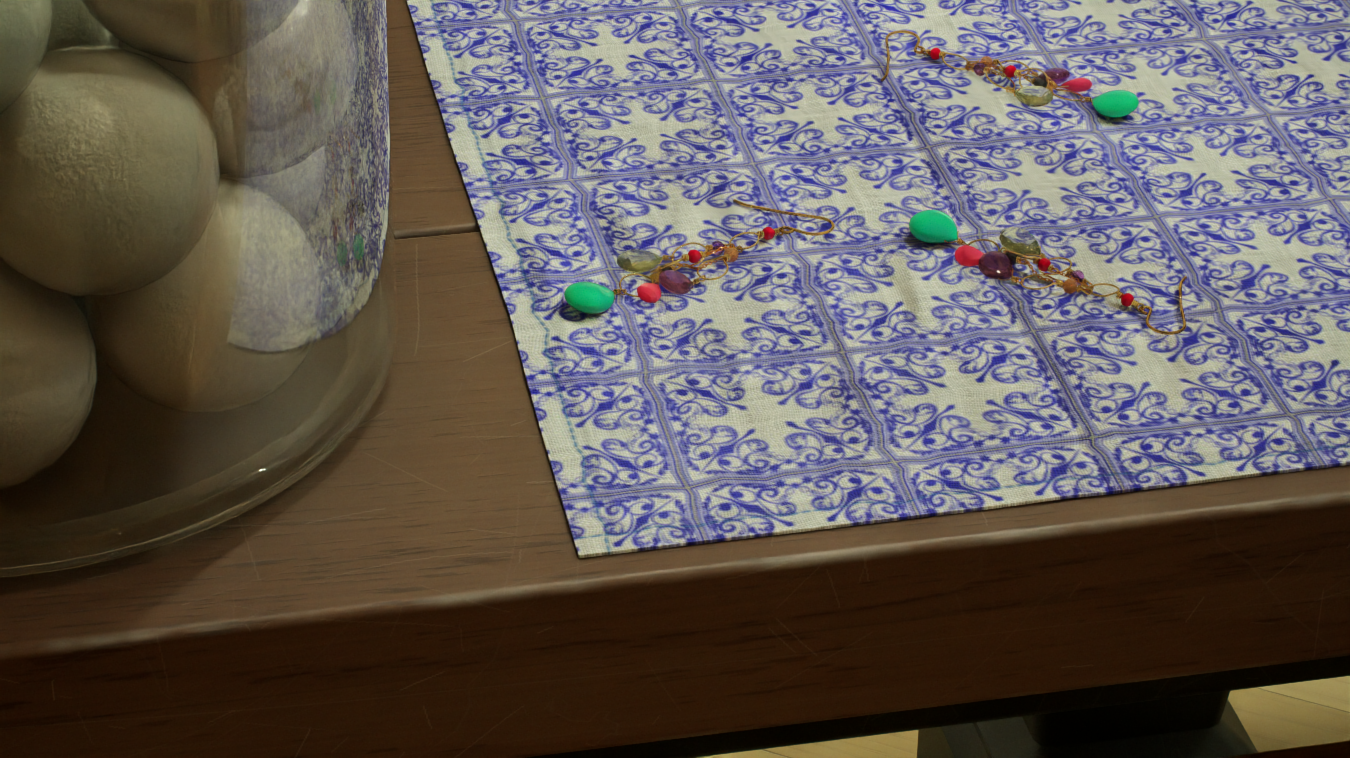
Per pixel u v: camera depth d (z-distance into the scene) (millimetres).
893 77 886
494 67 889
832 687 722
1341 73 891
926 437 740
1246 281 798
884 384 758
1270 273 802
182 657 682
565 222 819
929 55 895
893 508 716
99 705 684
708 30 909
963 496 720
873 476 727
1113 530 715
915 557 708
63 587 691
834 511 715
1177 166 847
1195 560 724
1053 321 782
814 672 719
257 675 689
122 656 679
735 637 709
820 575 705
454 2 922
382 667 694
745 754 1805
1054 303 789
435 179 839
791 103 873
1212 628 735
